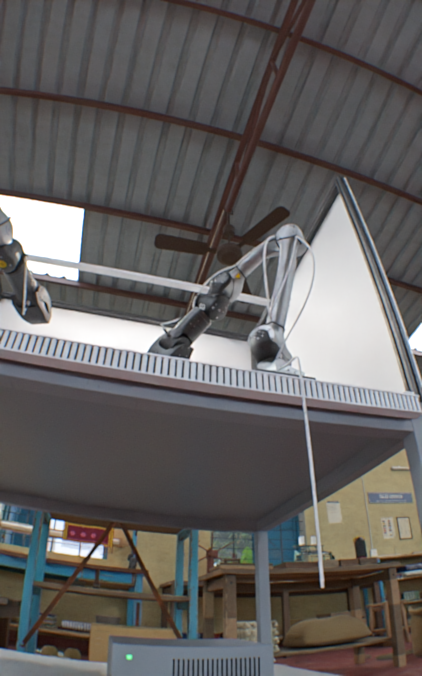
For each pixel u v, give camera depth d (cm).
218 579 221.7
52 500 143.2
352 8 252.9
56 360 65.3
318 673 96.3
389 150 344.1
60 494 136.5
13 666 79.3
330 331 142.5
